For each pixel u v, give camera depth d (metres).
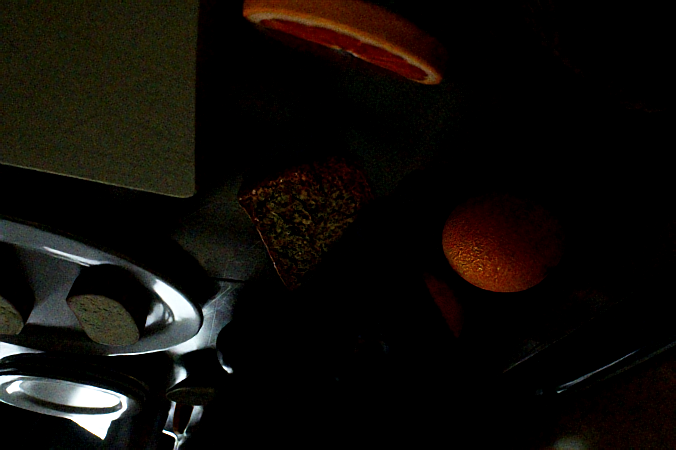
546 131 0.143
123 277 0.149
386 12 0.057
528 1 0.080
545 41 0.087
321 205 0.143
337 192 0.138
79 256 0.130
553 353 0.167
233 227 0.154
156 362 0.259
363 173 0.133
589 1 0.054
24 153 0.088
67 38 0.069
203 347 0.250
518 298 0.189
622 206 0.135
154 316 0.188
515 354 0.182
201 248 0.161
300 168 0.126
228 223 0.151
